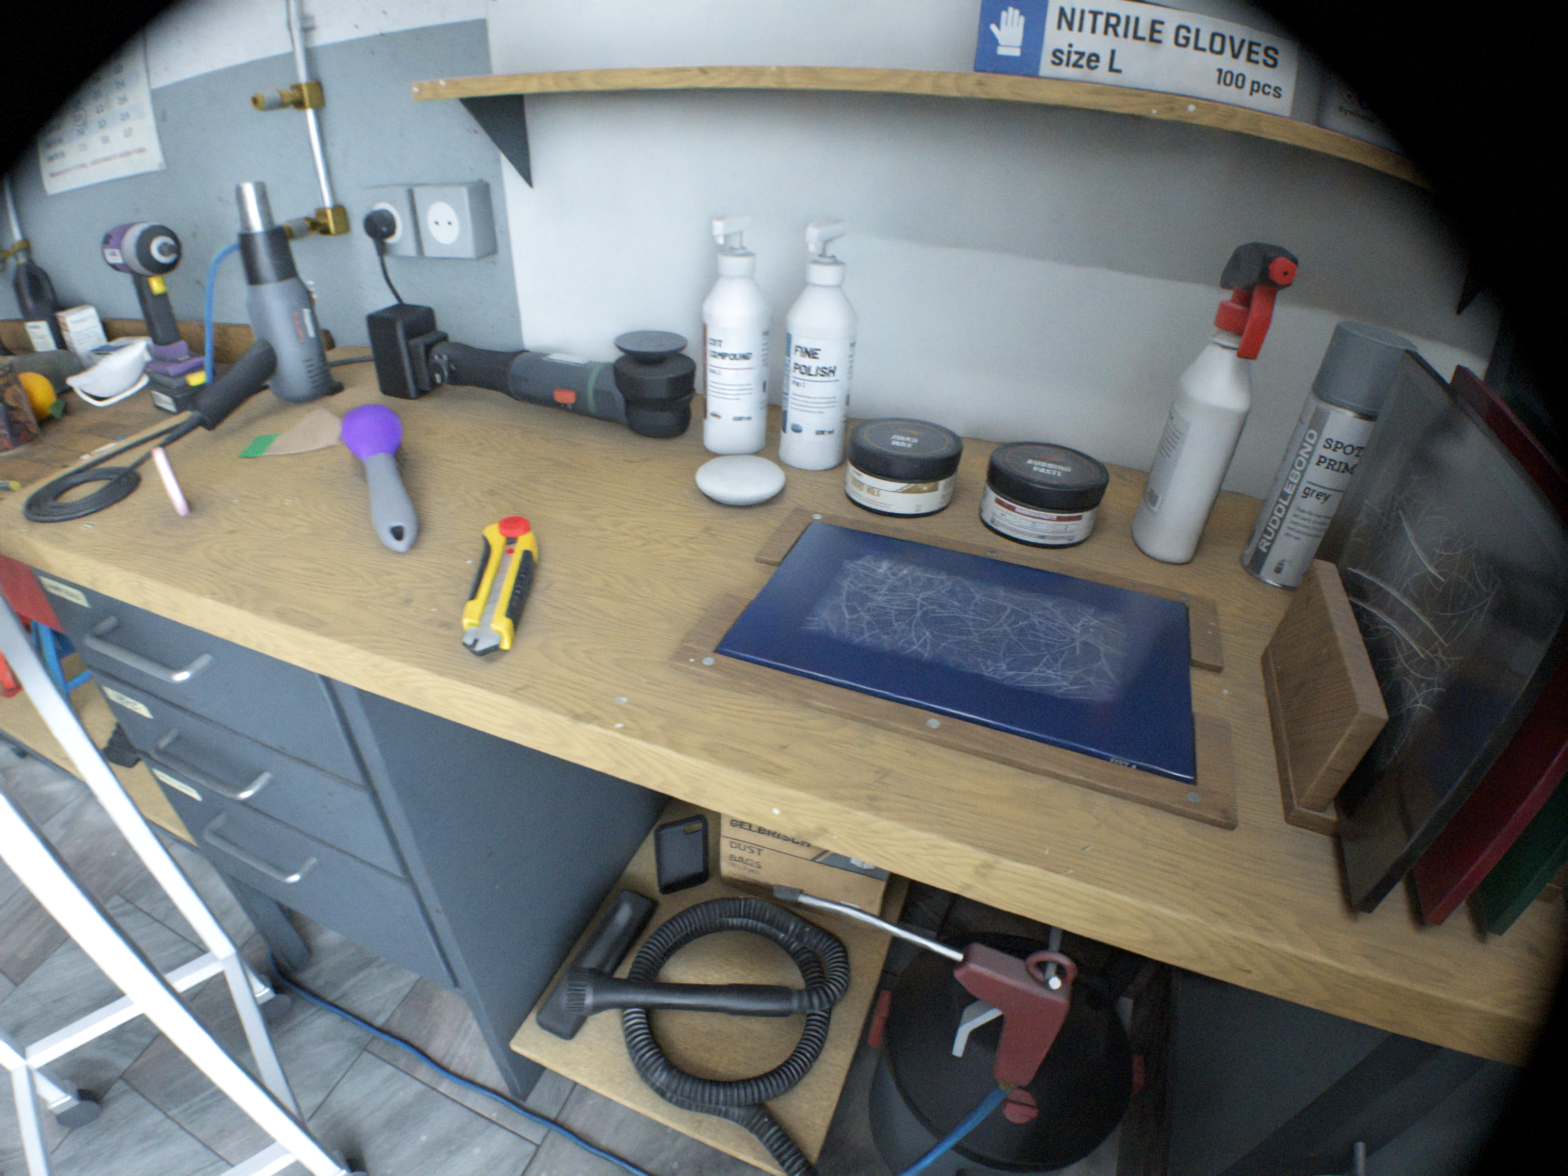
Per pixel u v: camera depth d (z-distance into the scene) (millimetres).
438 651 529
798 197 743
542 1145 1109
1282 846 397
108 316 1332
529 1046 1047
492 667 515
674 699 490
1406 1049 411
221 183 1042
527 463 767
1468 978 328
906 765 446
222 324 1195
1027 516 625
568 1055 1038
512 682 503
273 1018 1239
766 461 715
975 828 410
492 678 506
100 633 714
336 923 986
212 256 1138
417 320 869
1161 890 378
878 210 721
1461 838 327
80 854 1499
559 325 943
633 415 798
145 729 877
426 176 916
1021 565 598
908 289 756
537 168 828
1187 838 403
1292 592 595
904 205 709
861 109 671
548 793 961
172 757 794
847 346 680
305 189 995
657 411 785
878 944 1170
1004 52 505
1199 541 655
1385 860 330
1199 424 551
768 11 646
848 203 728
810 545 621
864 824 421
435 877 787
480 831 842
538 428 838
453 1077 1175
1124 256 657
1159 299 665
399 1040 1220
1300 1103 661
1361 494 459
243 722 732
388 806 716
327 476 752
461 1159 1090
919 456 645
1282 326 632
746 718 477
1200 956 376
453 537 652
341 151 938
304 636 550
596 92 752
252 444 817
